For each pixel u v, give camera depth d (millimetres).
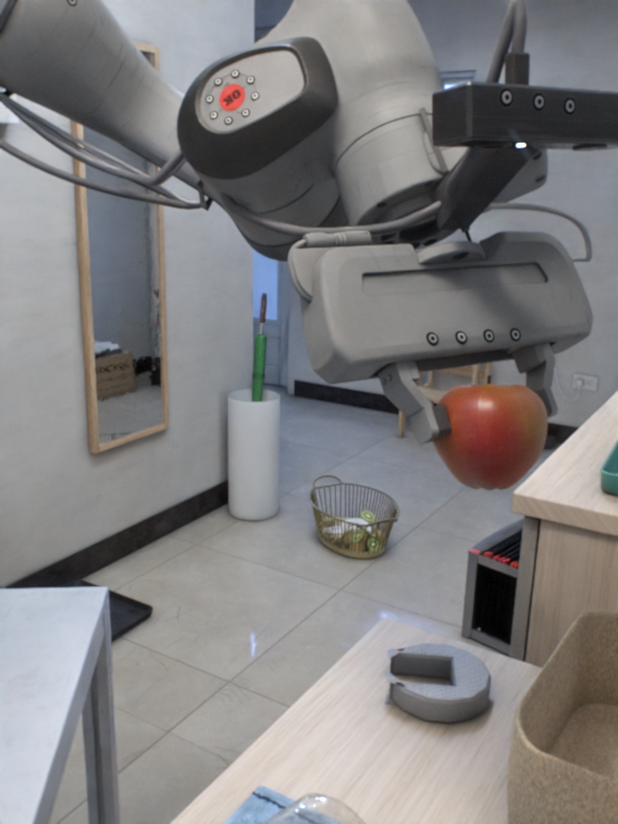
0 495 2300
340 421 4450
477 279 503
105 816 1185
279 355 5113
